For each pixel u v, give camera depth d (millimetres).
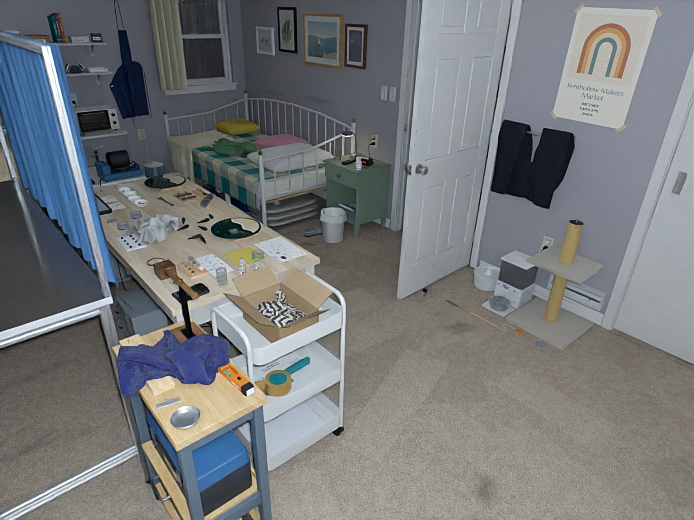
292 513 1883
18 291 1574
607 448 2207
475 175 3352
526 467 2103
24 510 1650
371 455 2138
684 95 2382
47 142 1694
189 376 1405
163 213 2600
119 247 2225
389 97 3902
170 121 5149
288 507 1905
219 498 1524
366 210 4133
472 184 3382
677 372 2694
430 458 2132
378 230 4322
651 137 2559
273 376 1952
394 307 3208
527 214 3259
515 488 2008
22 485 1961
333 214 4125
